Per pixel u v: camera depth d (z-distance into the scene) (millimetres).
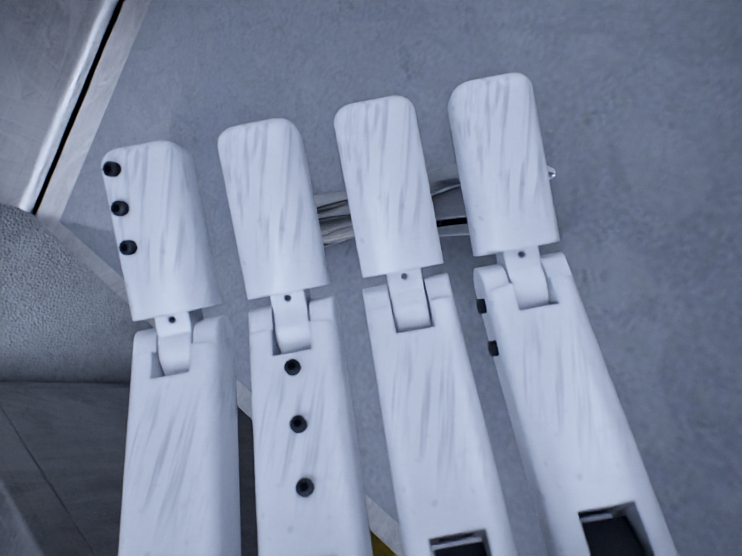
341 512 78
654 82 244
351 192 94
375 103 92
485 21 296
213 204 391
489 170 92
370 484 287
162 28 464
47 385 660
